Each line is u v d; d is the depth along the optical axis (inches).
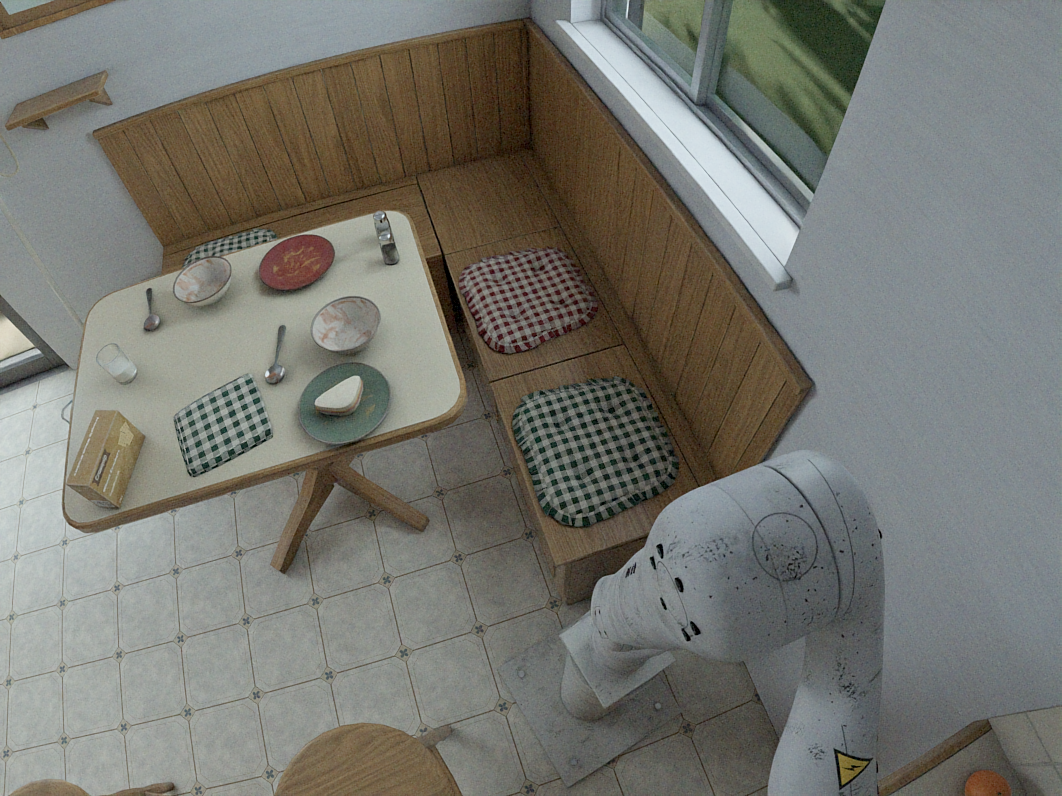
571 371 62.63
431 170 81.78
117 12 50.37
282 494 74.81
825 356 35.67
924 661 32.55
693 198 45.77
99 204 67.23
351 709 60.78
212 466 44.15
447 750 58.55
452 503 73.87
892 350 29.69
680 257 49.74
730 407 48.96
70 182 63.09
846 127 27.69
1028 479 22.74
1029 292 20.47
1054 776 22.88
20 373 84.53
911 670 34.00
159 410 47.28
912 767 26.43
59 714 58.78
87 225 68.75
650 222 53.36
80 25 49.69
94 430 41.26
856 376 33.26
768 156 41.83
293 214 77.95
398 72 68.12
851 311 32.07
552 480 54.82
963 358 25.01
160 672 62.29
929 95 22.02
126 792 46.62
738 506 10.69
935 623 30.99
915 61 21.99
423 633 65.32
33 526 72.08
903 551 32.75
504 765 57.69
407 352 49.85
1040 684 23.57
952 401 26.38
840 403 35.47
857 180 28.31
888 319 29.33
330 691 61.79
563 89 63.81
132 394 48.26
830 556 10.07
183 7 52.97
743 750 57.60
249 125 66.74
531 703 60.67
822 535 10.16
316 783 36.24
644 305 60.95
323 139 72.09
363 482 70.29
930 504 29.62
